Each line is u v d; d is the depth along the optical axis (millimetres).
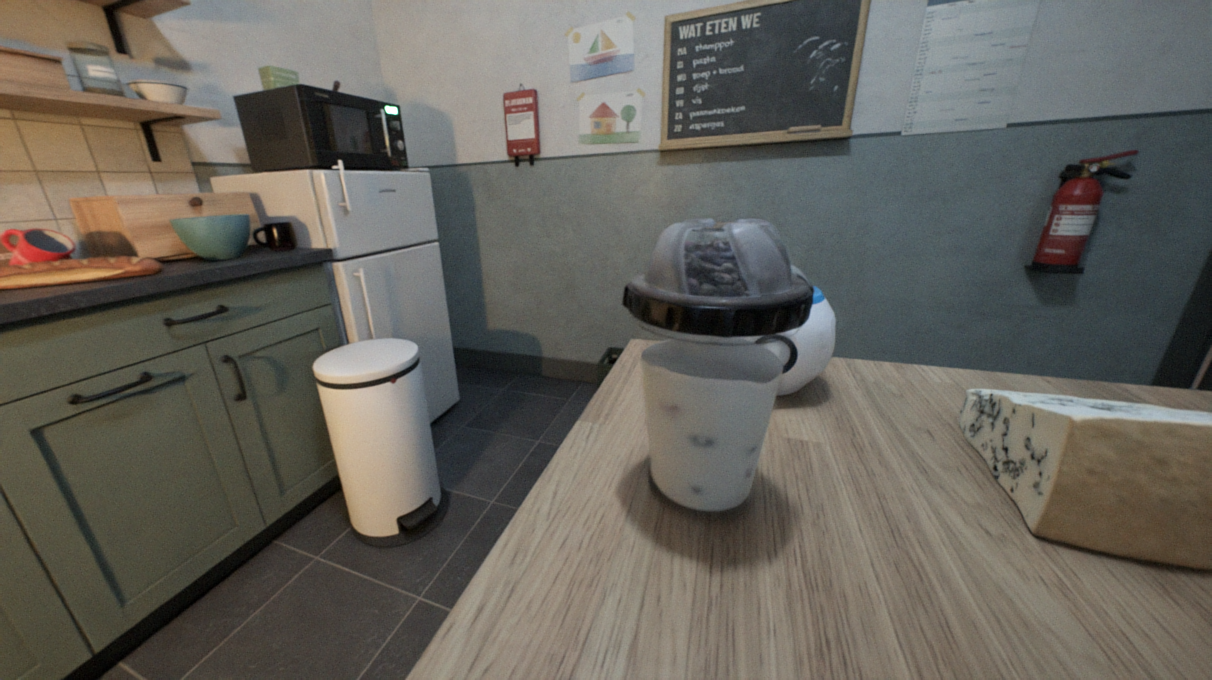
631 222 2056
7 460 816
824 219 1757
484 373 2589
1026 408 250
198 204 1272
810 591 204
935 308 1710
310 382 1416
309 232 1458
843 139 1651
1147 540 206
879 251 1721
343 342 1570
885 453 301
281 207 1471
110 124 1322
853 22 1527
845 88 1592
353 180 1467
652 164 1939
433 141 2319
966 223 1593
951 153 1547
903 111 1560
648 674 172
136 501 1012
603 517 254
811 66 1609
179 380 1072
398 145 1709
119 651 1052
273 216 1500
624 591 208
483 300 2525
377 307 1615
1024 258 1562
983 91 1464
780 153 1742
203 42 1538
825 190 1724
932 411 351
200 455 1130
